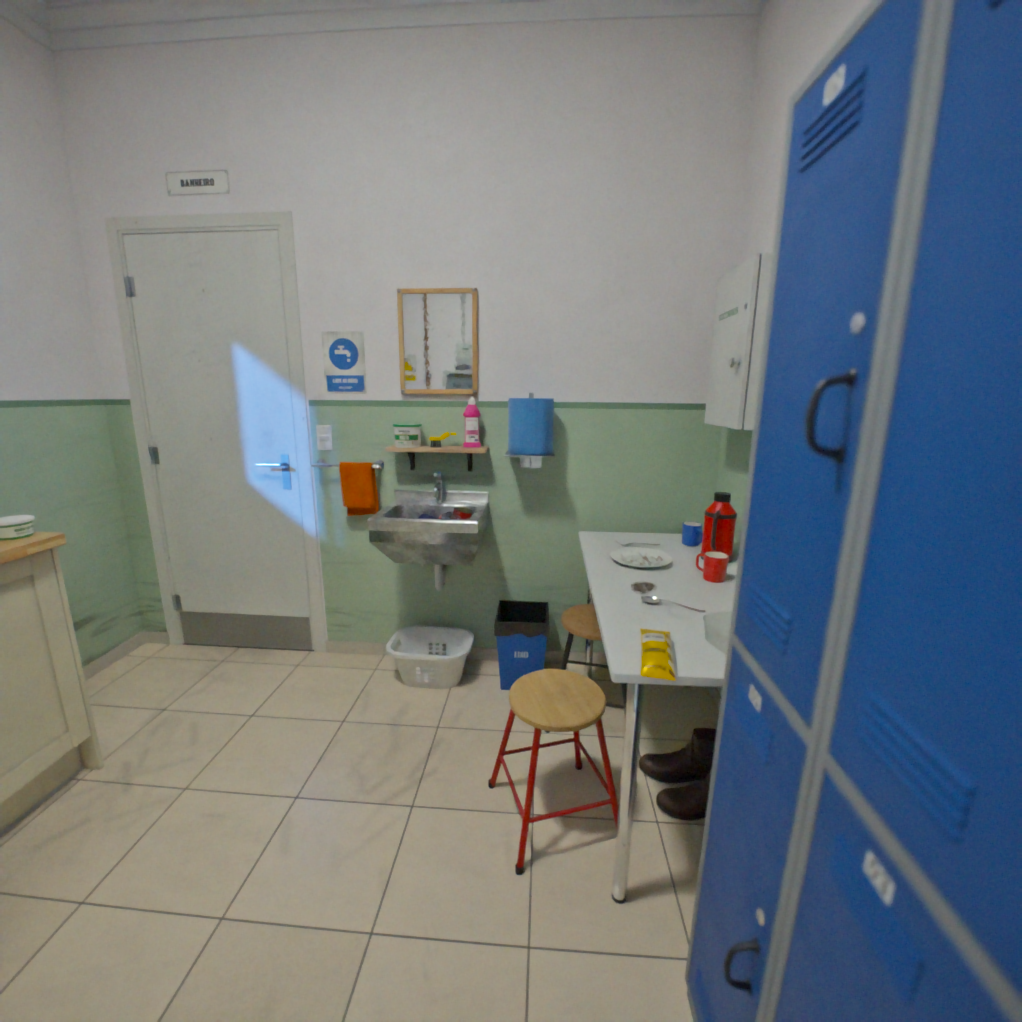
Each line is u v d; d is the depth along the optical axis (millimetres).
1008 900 352
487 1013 1077
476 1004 1094
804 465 660
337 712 2121
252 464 2416
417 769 1802
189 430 2401
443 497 2368
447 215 2102
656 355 2169
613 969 1165
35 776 1532
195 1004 1082
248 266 2208
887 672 490
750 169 1944
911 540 463
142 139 2119
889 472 495
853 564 550
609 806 1643
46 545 1522
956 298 415
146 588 2615
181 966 1156
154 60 2045
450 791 1702
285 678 2370
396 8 1936
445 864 1432
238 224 2164
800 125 682
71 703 1655
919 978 431
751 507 827
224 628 2633
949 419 421
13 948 1179
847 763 549
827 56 615
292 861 1434
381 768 1804
